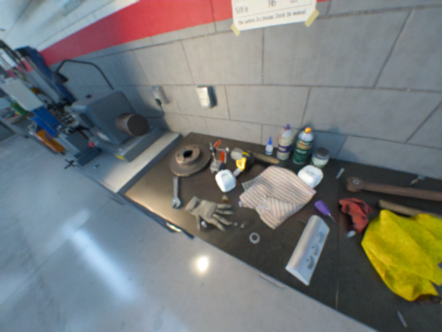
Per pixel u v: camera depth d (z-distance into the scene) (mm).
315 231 448
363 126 570
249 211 592
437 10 313
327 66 492
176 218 618
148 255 1338
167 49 719
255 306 993
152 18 639
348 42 428
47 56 1329
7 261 1463
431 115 450
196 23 578
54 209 1917
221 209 599
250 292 1051
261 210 585
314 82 543
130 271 1261
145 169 979
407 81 425
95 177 965
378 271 392
